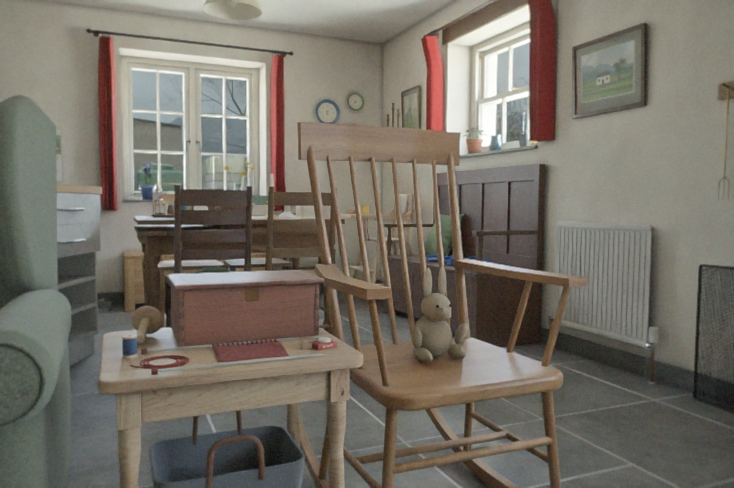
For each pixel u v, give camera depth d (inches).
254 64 211.27
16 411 34.48
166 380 38.27
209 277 49.95
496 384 53.90
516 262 149.83
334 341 46.33
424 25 195.82
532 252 143.31
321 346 45.43
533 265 143.06
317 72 216.77
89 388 106.18
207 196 109.56
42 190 55.68
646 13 114.34
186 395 40.13
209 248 124.62
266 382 42.29
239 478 44.24
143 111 204.88
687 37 106.28
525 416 93.90
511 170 150.89
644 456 79.22
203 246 124.10
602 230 122.30
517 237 150.03
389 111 221.96
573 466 76.00
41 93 182.50
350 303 56.41
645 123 115.04
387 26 204.32
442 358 62.44
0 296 57.22
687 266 107.14
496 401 100.98
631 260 115.47
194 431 50.92
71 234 116.51
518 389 54.69
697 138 104.83
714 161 101.93
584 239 126.97
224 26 202.75
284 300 49.17
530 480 72.00
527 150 148.10
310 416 93.10
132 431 38.69
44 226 55.77
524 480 71.99
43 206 55.75
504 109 172.38
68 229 115.31
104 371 39.22
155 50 194.58
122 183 202.60
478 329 136.56
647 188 114.89
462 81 184.77
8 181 49.31
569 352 134.84
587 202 129.58
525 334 141.99
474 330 136.88
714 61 101.59
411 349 66.22
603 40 122.87
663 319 112.07
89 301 129.45
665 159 111.01
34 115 54.48
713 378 102.26
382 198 229.25
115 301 194.14
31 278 52.48
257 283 47.62
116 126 191.42
